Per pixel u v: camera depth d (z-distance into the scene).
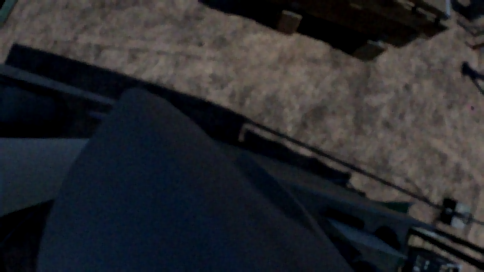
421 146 1.094
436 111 1.113
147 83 1.169
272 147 1.114
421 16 0.672
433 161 1.082
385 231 0.315
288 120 1.127
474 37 1.162
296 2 0.925
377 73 1.145
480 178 1.058
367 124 1.115
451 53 1.151
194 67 1.171
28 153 0.150
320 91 1.140
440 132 1.099
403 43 0.905
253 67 1.163
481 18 1.181
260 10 1.201
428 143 1.094
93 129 1.148
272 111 1.135
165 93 1.160
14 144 0.141
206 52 1.179
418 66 1.145
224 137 1.126
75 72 1.191
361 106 1.126
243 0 1.212
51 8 1.260
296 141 1.115
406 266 0.832
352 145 1.105
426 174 1.076
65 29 1.230
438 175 1.073
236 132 1.127
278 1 0.962
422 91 1.128
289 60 1.163
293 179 0.329
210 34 1.191
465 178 1.064
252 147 1.117
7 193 0.120
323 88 1.142
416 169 1.081
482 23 1.176
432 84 1.131
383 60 1.153
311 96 1.139
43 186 0.161
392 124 1.111
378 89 1.135
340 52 1.160
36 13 1.264
